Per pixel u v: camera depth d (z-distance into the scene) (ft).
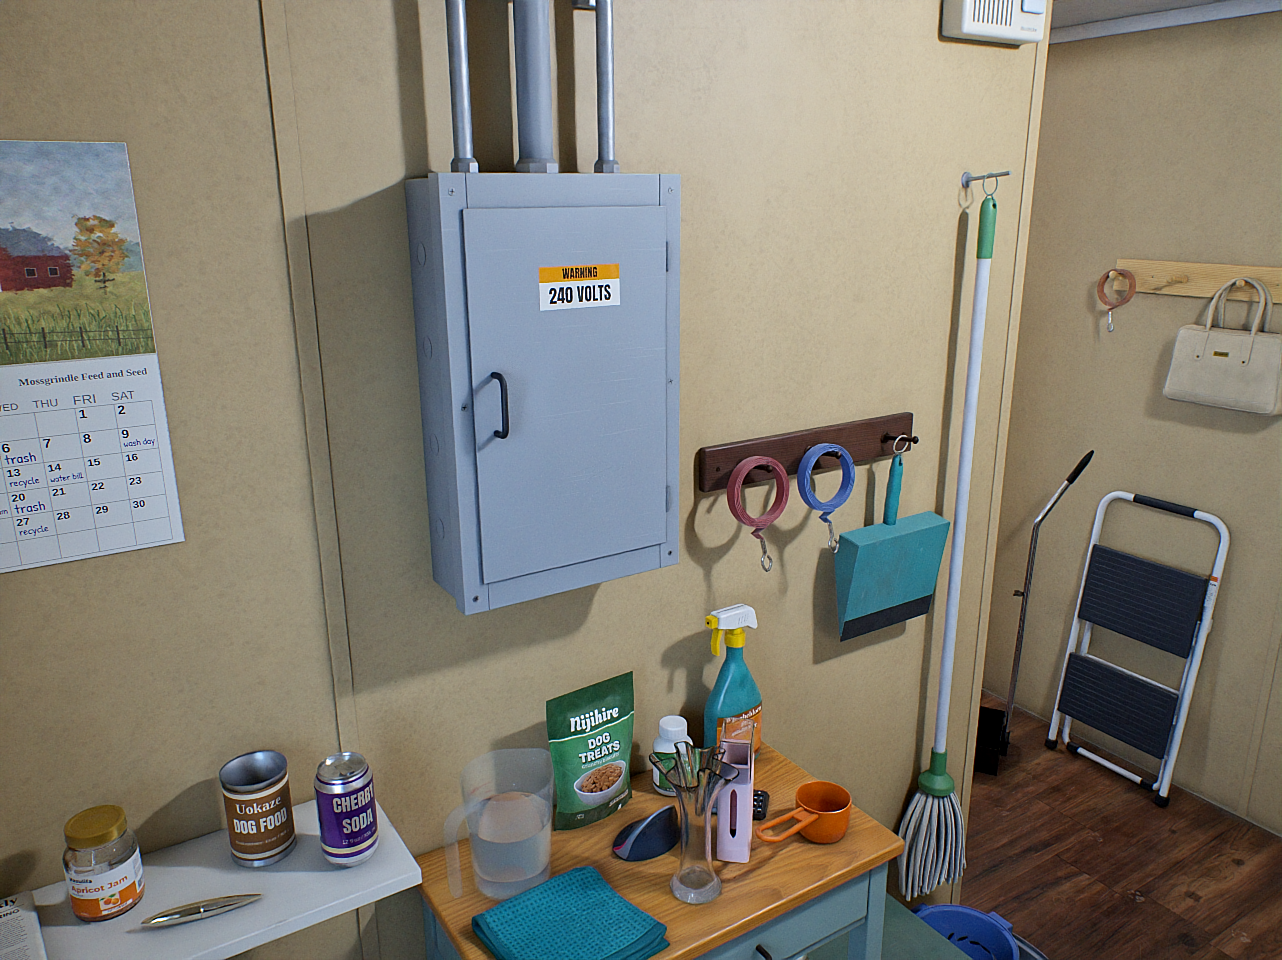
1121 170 9.194
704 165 4.506
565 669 4.757
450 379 3.653
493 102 3.898
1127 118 9.068
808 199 4.885
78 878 3.409
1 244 3.126
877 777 6.324
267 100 3.455
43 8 3.051
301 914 3.511
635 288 3.977
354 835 3.697
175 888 3.646
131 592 3.597
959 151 5.380
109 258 3.297
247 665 3.897
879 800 6.394
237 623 3.836
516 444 3.850
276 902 3.570
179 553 3.656
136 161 3.283
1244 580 8.840
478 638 4.449
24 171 3.114
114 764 3.709
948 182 5.391
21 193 3.123
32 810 3.590
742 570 5.241
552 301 3.786
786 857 4.494
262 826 3.722
